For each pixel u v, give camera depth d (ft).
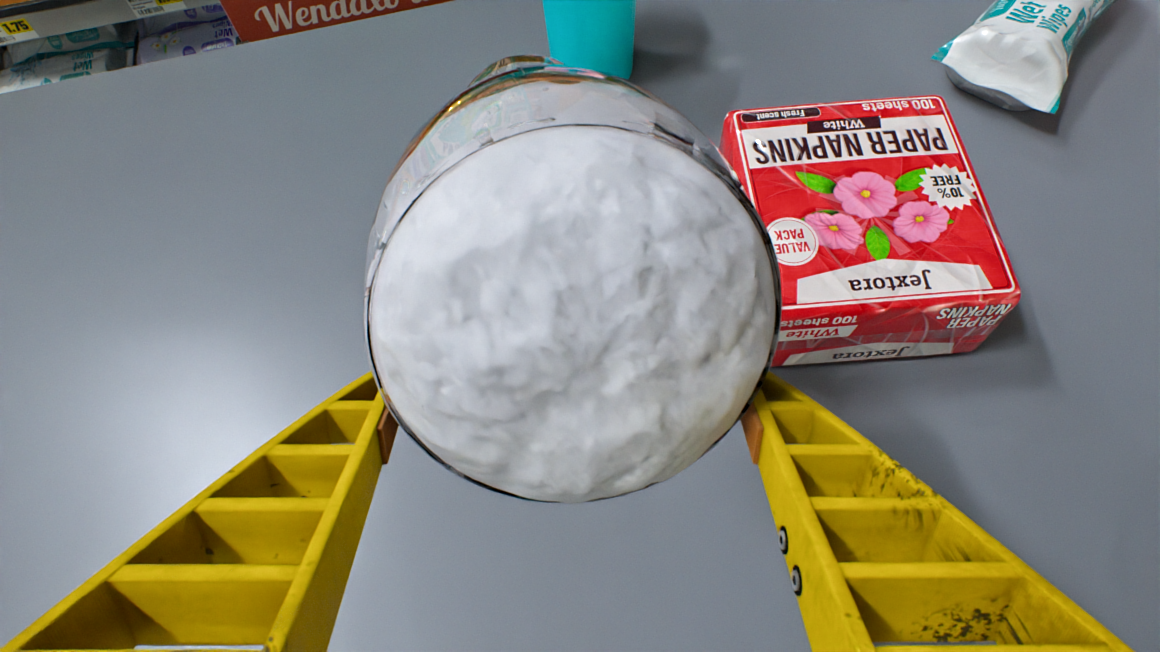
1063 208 1.827
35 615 1.470
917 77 2.055
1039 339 1.662
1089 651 0.300
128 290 1.830
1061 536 1.458
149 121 2.100
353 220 1.903
